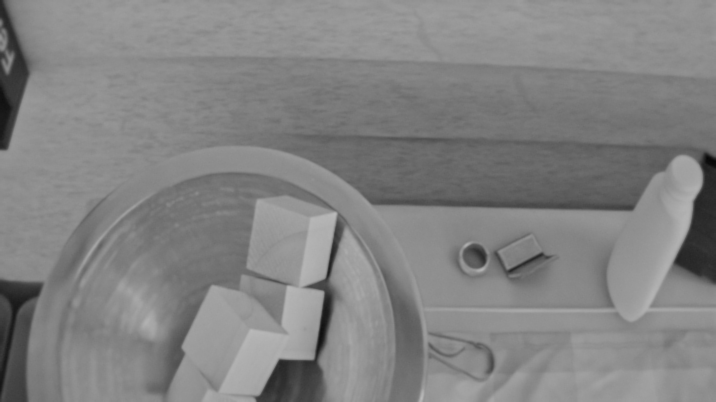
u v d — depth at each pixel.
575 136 0.807
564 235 0.602
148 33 0.703
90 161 0.852
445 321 0.564
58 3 0.677
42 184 0.878
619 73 0.746
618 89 0.761
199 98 0.774
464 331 0.560
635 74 0.746
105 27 0.697
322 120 0.795
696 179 0.465
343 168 0.859
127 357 0.379
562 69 0.745
